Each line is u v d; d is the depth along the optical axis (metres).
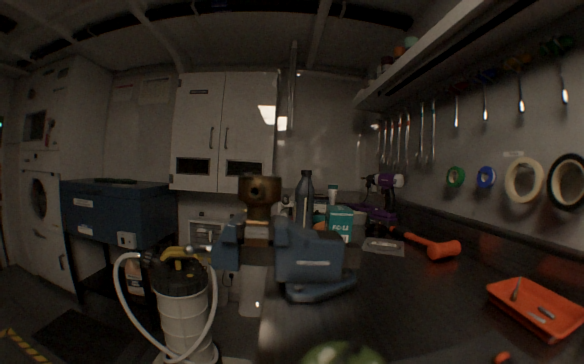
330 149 1.596
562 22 0.159
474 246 0.501
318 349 0.164
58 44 0.797
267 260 0.411
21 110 1.020
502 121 0.416
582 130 0.181
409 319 0.286
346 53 1.331
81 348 0.688
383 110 1.219
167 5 0.818
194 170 1.355
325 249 0.393
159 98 1.549
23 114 1.023
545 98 0.274
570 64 0.172
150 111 1.552
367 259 0.553
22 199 1.057
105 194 1.038
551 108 0.260
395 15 0.838
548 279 0.230
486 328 0.213
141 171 1.569
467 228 0.543
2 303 0.558
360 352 0.153
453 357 0.178
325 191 1.589
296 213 0.744
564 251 0.212
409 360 0.195
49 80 1.028
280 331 0.273
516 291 0.250
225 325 1.306
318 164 1.599
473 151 0.536
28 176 1.053
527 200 0.299
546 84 0.254
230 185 1.302
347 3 0.834
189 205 1.589
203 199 1.590
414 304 0.327
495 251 0.417
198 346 0.850
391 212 0.863
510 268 0.353
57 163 1.057
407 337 0.243
